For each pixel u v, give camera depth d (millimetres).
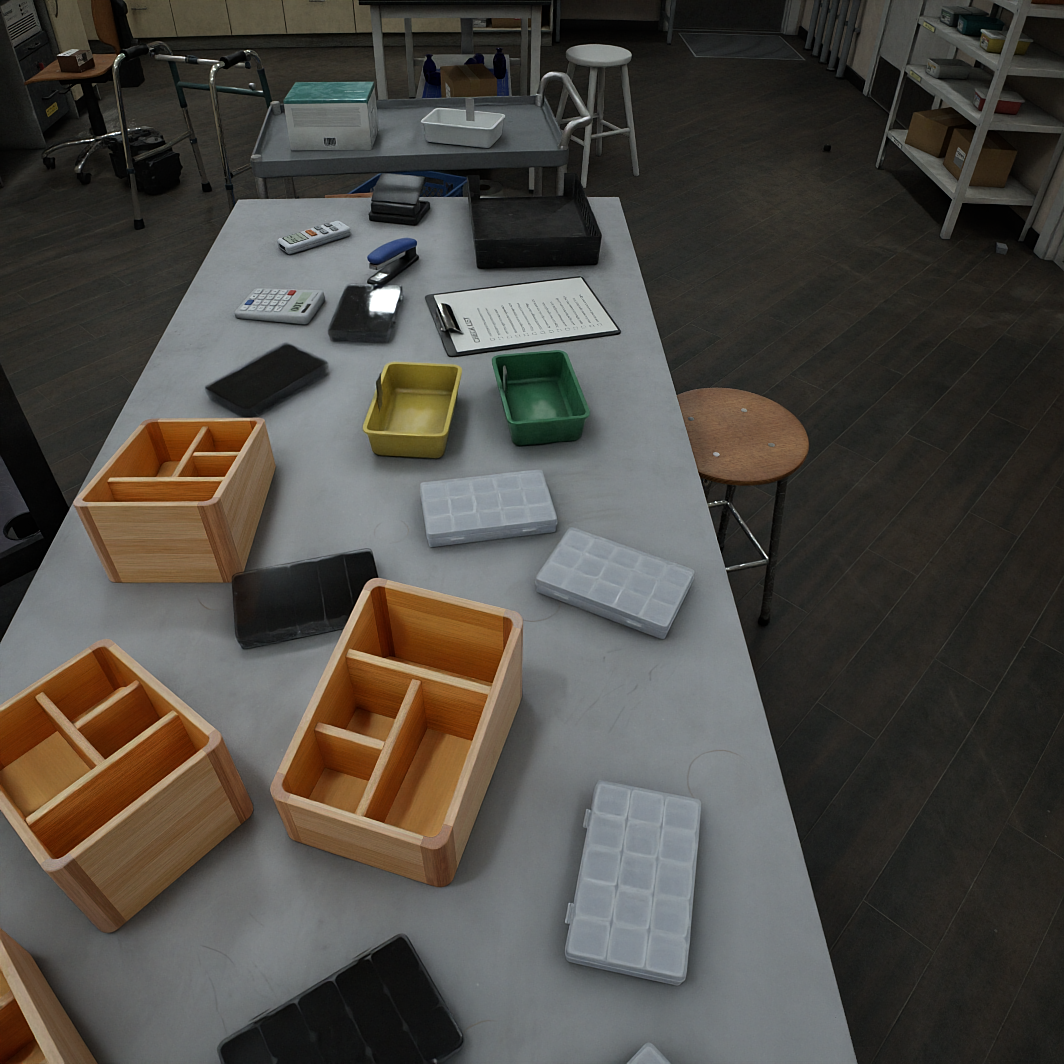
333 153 2015
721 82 5418
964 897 1568
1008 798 1720
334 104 1956
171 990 708
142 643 984
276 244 1758
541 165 2004
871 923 1534
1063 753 1799
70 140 4144
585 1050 681
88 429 2599
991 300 3304
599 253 1741
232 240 1772
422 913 763
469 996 711
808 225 3778
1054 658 1991
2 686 934
